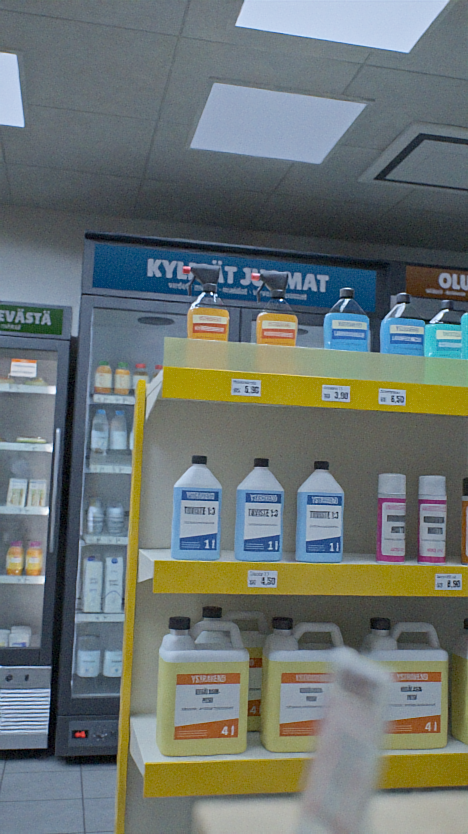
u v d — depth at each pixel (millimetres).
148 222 4256
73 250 4163
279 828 511
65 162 3548
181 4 2363
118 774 1961
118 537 3488
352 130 3134
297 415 2165
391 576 1774
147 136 3255
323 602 2136
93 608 3477
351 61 2638
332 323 1863
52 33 2540
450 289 3755
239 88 2822
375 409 1799
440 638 2195
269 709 1753
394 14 2357
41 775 3207
